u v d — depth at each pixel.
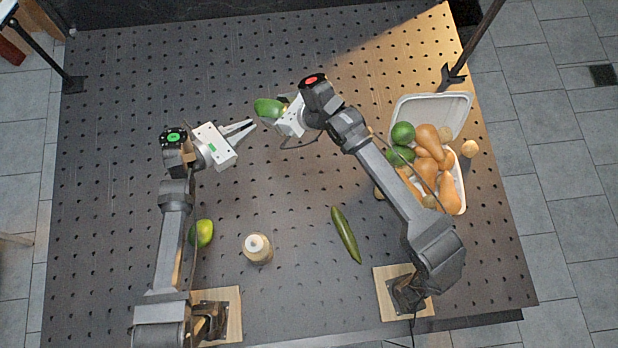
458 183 1.172
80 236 1.141
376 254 1.132
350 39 1.373
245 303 1.086
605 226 2.100
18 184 2.145
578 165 2.212
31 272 1.996
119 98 1.289
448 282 0.735
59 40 2.447
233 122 1.265
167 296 0.666
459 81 1.322
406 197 0.704
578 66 2.426
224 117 1.270
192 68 1.329
